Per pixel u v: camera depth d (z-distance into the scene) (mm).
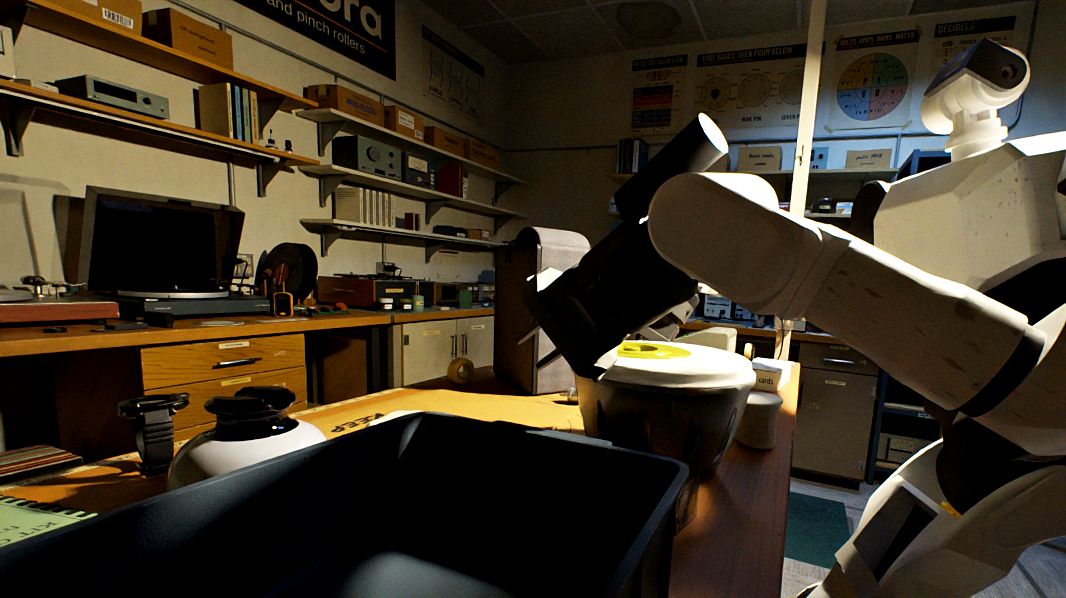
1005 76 528
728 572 403
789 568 1845
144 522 271
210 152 2017
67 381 1562
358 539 405
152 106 1648
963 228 510
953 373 273
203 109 1923
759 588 385
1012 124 2650
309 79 2368
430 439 470
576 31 3191
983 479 601
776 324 1422
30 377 1610
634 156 3271
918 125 2833
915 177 630
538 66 3717
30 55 1537
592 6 2882
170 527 283
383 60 2741
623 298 382
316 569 367
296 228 2386
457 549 406
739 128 3212
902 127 2861
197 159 1977
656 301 378
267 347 1704
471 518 454
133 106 1603
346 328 2418
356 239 2707
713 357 619
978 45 514
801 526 2168
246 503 322
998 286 513
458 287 3047
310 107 2181
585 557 405
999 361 262
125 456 553
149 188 1845
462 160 3083
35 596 233
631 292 376
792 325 1406
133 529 267
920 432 2752
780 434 786
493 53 3598
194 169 1971
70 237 1662
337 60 2492
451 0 2912
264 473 332
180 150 1922
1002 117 2681
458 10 3022
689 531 465
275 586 341
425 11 2990
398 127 2609
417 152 2937
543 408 835
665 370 515
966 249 510
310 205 2440
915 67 2804
